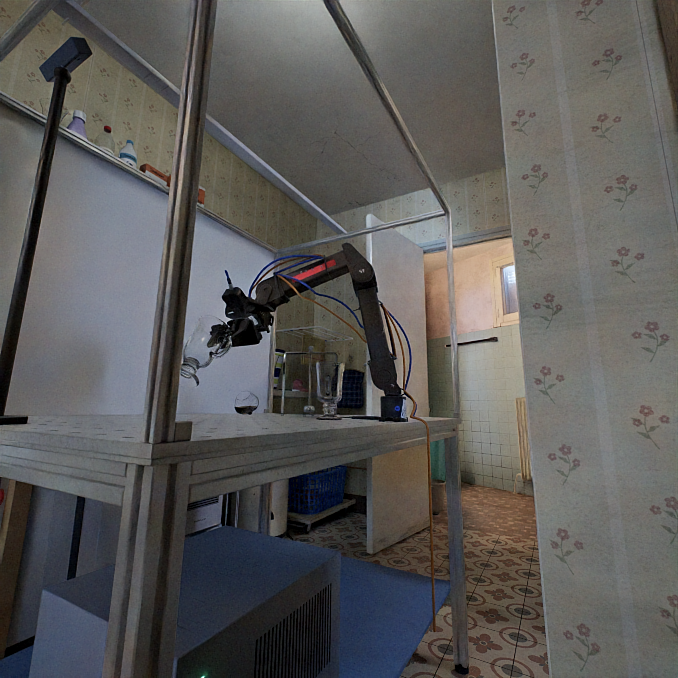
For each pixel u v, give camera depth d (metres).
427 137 2.478
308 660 0.704
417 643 0.912
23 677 0.775
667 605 0.533
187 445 0.342
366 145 2.562
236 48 1.879
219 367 1.509
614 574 0.567
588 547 0.588
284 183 1.322
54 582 1.144
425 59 1.924
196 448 0.350
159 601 0.325
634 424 0.588
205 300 1.478
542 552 0.617
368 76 0.867
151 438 0.317
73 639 0.585
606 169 0.672
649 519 0.559
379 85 0.891
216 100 2.201
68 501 1.194
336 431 0.572
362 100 2.186
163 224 1.343
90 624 0.572
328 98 2.176
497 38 0.826
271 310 1.025
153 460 0.313
